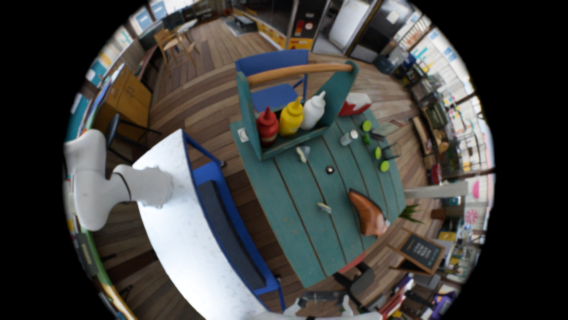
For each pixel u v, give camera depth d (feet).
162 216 1.217
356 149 1.577
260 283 2.419
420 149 5.211
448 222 4.484
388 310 1.178
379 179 1.574
